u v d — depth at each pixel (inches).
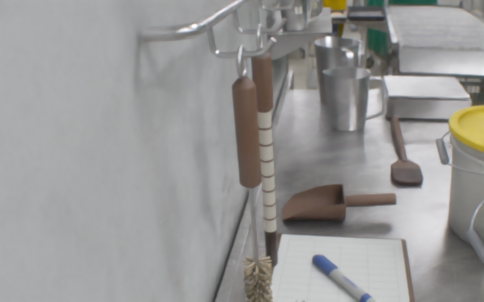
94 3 10.42
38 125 8.41
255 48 34.31
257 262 18.29
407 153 40.72
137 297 13.04
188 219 18.10
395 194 31.13
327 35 156.25
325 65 52.17
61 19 9.06
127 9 12.25
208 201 21.16
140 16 13.16
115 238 11.72
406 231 29.81
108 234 11.33
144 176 13.69
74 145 9.75
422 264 26.48
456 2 309.78
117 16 11.67
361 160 40.19
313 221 32.01
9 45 7.45
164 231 15.39
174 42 16.22
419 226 30.17
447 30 89.60
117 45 11.74
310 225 31.58
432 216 31.09
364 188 35.63
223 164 24.14
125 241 12.33
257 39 18.20
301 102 55.94
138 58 13.12
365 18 108.64
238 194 28.26
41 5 8.33
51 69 8.80
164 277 15.34
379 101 54.34
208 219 21.17
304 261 27.71
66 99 9.39
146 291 13.74
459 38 81.73
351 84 43.89
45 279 8.54
